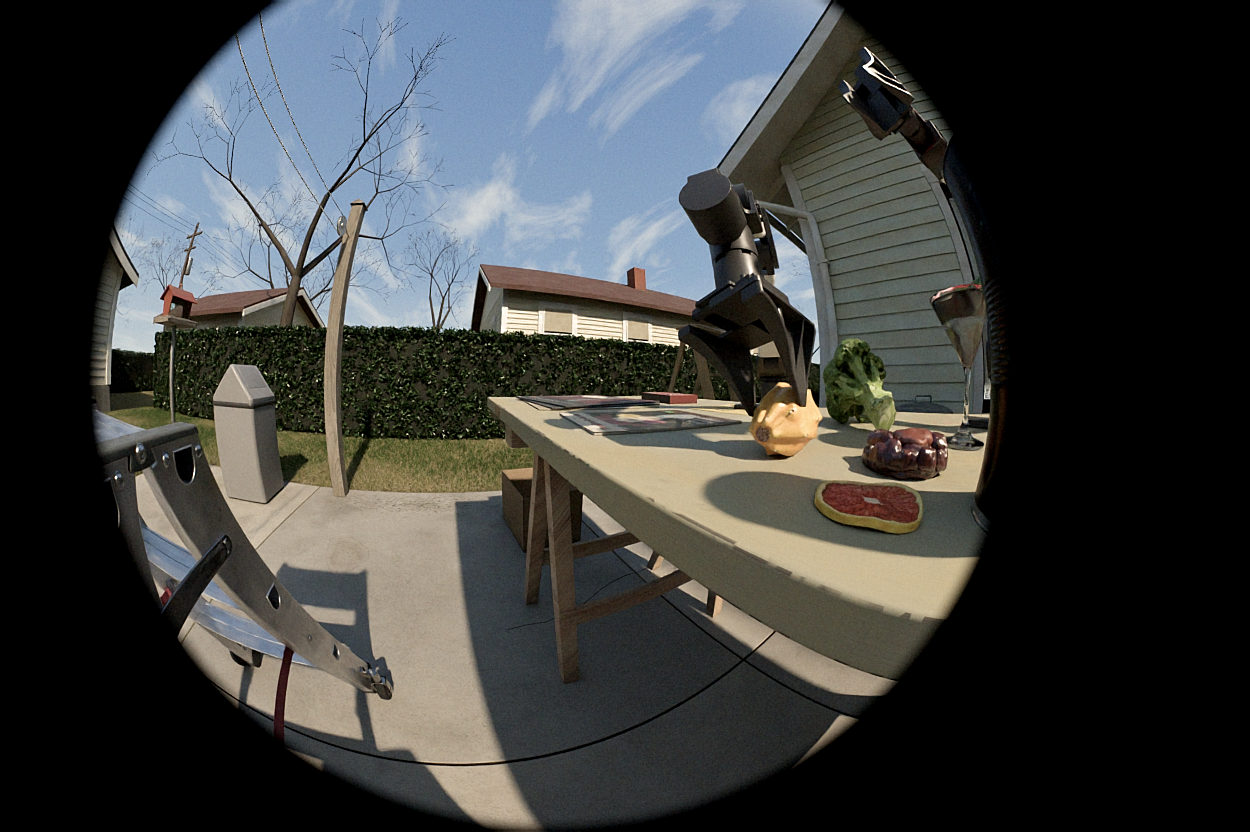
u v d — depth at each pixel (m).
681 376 4.615
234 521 0.144
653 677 0.425
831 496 0.102
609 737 0.236
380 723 0.173
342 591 0.635
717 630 0.553
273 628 0.118
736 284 0.207
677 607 0.721
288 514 0.987
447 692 0.357
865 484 0.098
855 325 1.218
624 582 0.917
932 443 0.069
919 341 0.702
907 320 0.789
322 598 0.552
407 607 0.673
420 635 0.557
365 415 2.994
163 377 1.401
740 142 1.503
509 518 1.368
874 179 0.752
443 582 0.863
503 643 0.590
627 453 0.270
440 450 2.852
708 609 0.650
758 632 0.475
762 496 0.138
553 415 0.551
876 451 0.115
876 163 0.666
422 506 1.522
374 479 1.798
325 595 0.574
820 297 1.482
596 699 0.372
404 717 0.225
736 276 0.231
